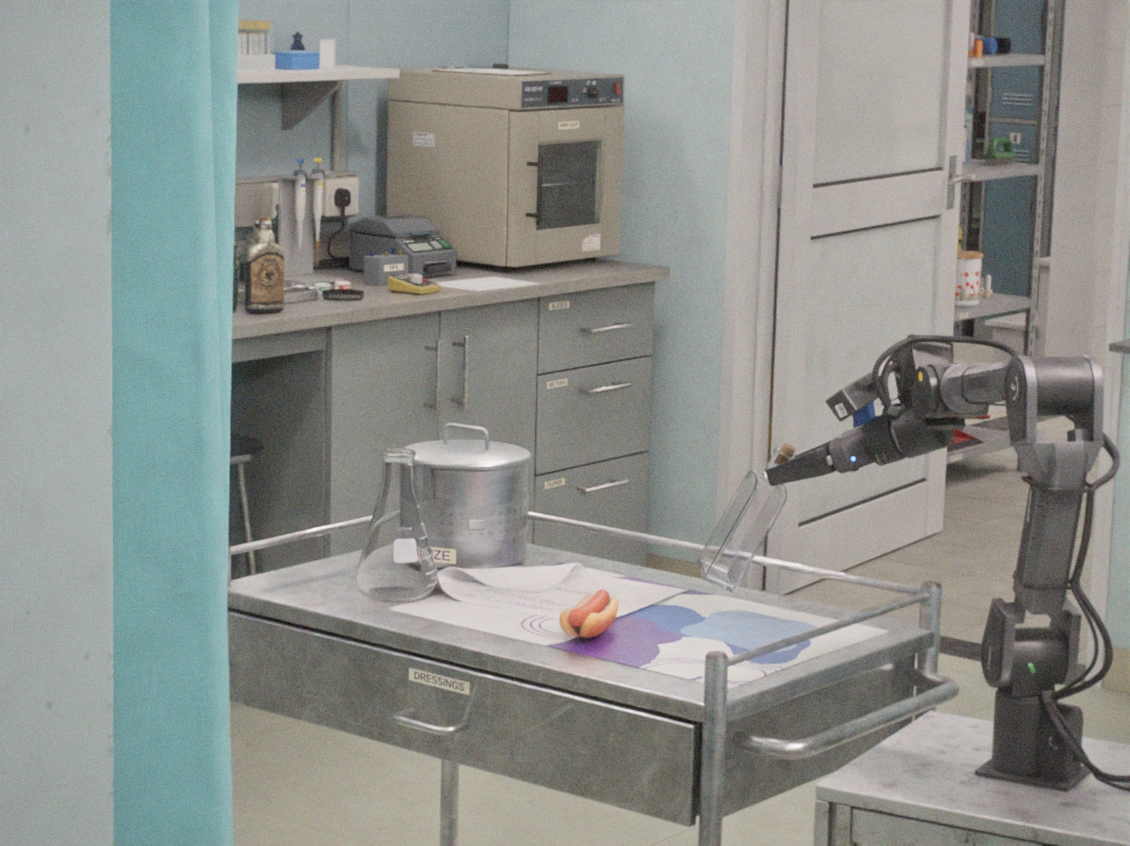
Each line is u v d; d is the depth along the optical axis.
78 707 0.918
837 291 6.948
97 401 0.908
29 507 0.886
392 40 6.603
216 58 1.315
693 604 3.229
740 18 6.483
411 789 5.251
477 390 6.103
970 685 6.094
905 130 7.185
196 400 1.275
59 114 0.876
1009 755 2.747
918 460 7.502
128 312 1.235
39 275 0.877
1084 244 9.654
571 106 6.398
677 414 6.760
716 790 2.823
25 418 0.879
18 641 0.889
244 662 3.232
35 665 0.898
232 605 3.241
